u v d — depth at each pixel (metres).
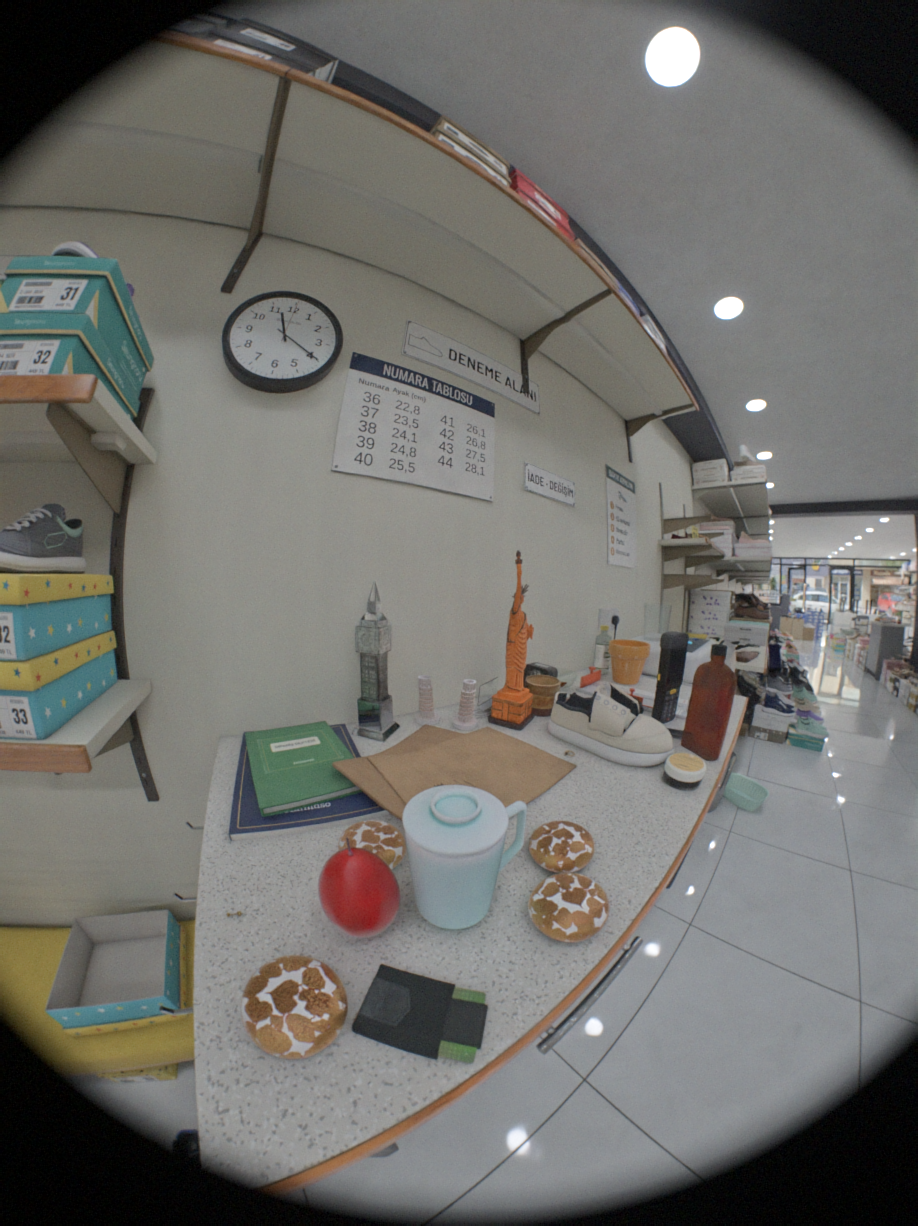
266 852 0.225
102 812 0.257
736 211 0.338
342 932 0.156
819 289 0.421
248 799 0.290
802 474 1.970
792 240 0.321
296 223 0.351
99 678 0.251
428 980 0.119
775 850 0.643
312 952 0.129
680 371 1.150
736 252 0.482
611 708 0.481
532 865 0.255
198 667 0.421
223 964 0.090
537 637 0.931
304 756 0.403
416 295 0.622
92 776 0.260
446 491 0.720
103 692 0.256
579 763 0.468
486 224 0.414
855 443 1.156
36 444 0.146
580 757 0.488
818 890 0.379
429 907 0.173
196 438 0.392
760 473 1.610
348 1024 0.077
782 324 0.679
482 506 0.785
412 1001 0.100
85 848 0.211
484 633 0.806
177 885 0.319
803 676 1.955
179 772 0.377
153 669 0.366
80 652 0.210
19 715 0.104
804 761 1.119
